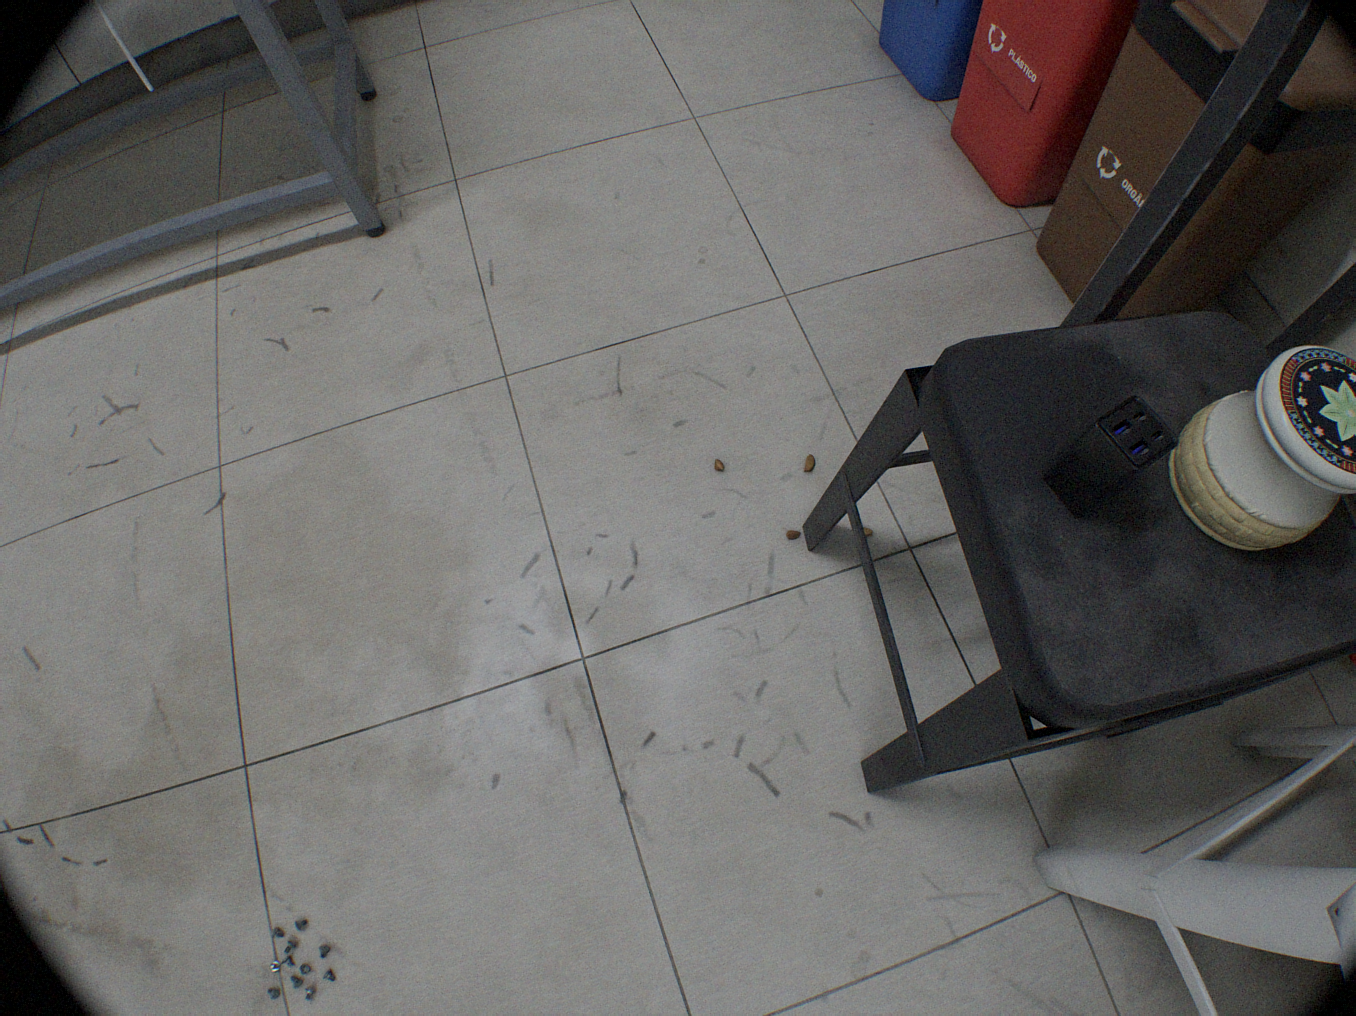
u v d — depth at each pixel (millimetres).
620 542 925
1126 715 404
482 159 1216
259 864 771
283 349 1062
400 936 742
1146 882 569
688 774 810
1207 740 807
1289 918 414
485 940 741
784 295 1080
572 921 749
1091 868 655
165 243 1018
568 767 815
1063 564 435
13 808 785
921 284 1084
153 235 997
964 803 790
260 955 730
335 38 1163
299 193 1025
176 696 851
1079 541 441
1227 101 412
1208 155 444
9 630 886
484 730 833
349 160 1024
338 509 951
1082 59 867
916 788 798
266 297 1105
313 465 979
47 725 833
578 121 1249
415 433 996
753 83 1283
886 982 718
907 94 1267
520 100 1279
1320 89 584
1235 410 405
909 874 762
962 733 527
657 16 1379
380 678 859
